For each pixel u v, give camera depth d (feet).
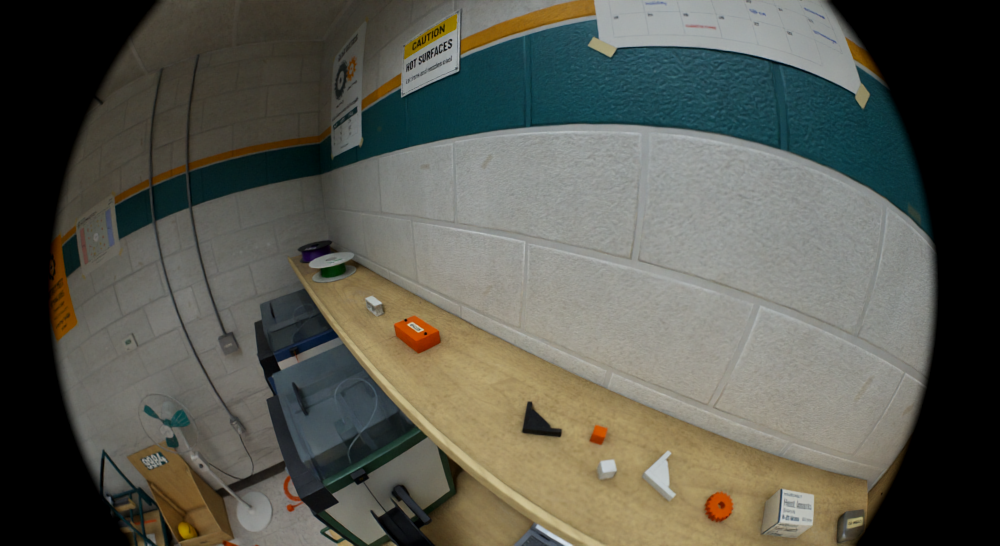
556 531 0.778
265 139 3.269
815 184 0.493
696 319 1.077
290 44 2.706
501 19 1.169
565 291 1.571
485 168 1.688
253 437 4.125
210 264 3.109
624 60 0.887
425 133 1.976
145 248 1.893
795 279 0.675
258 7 1.279
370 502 1.703
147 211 1.779
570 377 1.654
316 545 3.199
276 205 3.869
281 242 4.143
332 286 3.020
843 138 0.281
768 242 0.743
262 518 3.200
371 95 2.394
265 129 3.191
